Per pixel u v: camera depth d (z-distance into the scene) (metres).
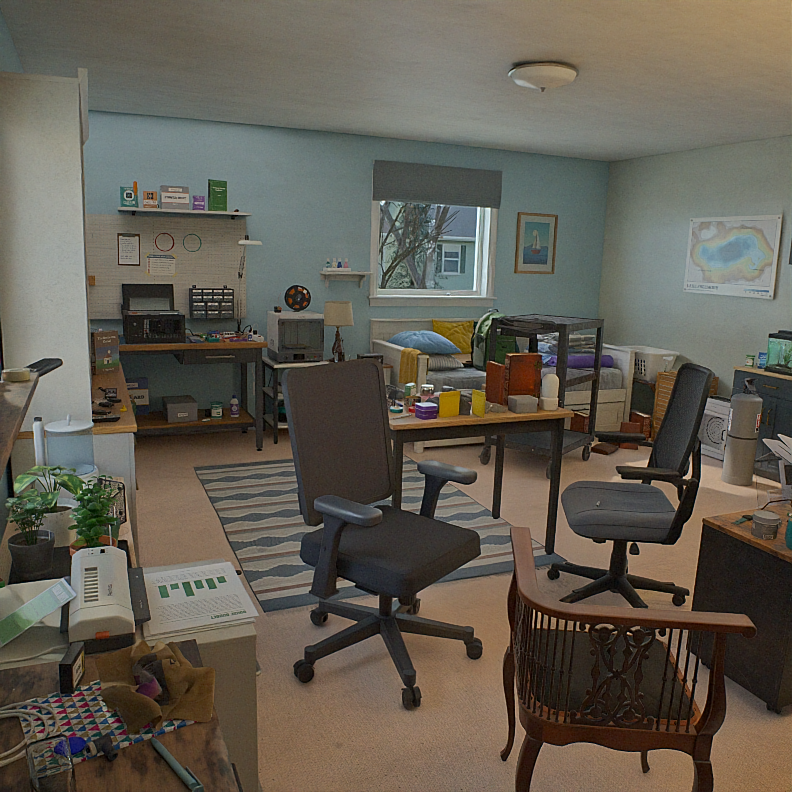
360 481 2.715
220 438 5.593
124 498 2.182
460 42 3.196
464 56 3.421
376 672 2.512
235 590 1.552
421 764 2.051
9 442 0.947
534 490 4.577
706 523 2.485
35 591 1.520
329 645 2.462
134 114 5.099
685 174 5.936
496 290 6.574
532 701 1.650
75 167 2.434
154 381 5.517
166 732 1.058
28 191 2.390
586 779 2.003
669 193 6.116
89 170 5.053
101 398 3.131
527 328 4.766
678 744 1.562
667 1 2.569
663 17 2.742
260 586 3.125
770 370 4.881
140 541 3.567
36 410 2.532
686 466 2.796
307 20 2.952
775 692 2.237
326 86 4.137
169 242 5.344
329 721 2.233
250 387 5.830
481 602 3.056
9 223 2.386
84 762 0.985
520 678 1.673
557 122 4.979
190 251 5.364
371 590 2.378
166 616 1.428
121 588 1.415
